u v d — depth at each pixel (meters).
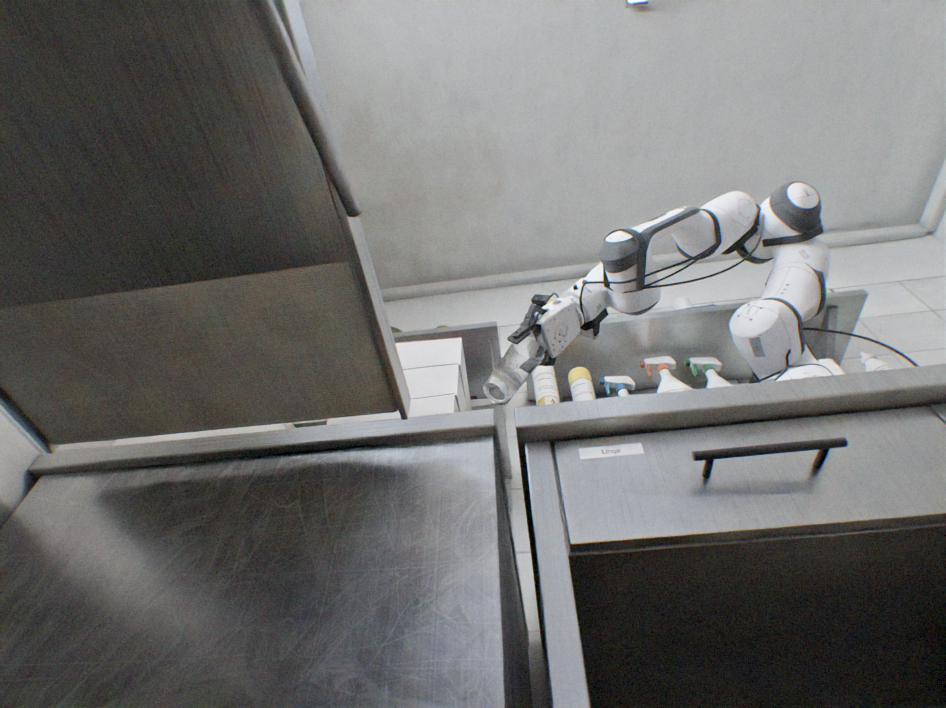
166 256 0.540
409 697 0.472
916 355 1.641
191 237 0.527
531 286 2.293
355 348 0.613
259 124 0.458
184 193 0.498
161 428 0.700
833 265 2.090
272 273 0.553
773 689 0.861
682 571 0.618
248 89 0.440
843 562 0.605
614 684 0.846
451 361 0.893
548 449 0.695
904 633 0.727
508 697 0.501
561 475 0.659
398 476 0.674
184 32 0.413
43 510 0.717
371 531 0.616
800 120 1.960
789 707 0.917
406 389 0.684
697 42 1.802
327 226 0.519
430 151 2.045
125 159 0.477
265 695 0.490
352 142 2.025
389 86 1.898
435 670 0.487
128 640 0.552
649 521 0.592
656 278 1.089
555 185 2.128
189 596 0.583
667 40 1.799
